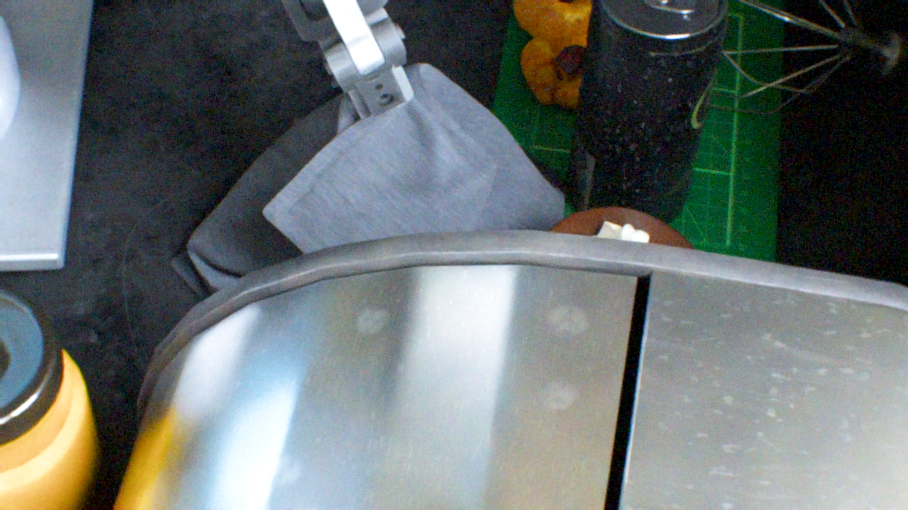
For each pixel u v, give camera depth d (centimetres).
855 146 75.7
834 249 72.2
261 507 47.4
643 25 62.3
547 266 49.6
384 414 47.4
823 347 47.3
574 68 75.4
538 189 68.4
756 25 79.7
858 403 46.2
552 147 74.8
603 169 68.5
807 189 74.1
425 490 45.5
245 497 48.1
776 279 48.5
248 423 50.2
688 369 46.7
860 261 71.9
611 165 68.0
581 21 77.1
